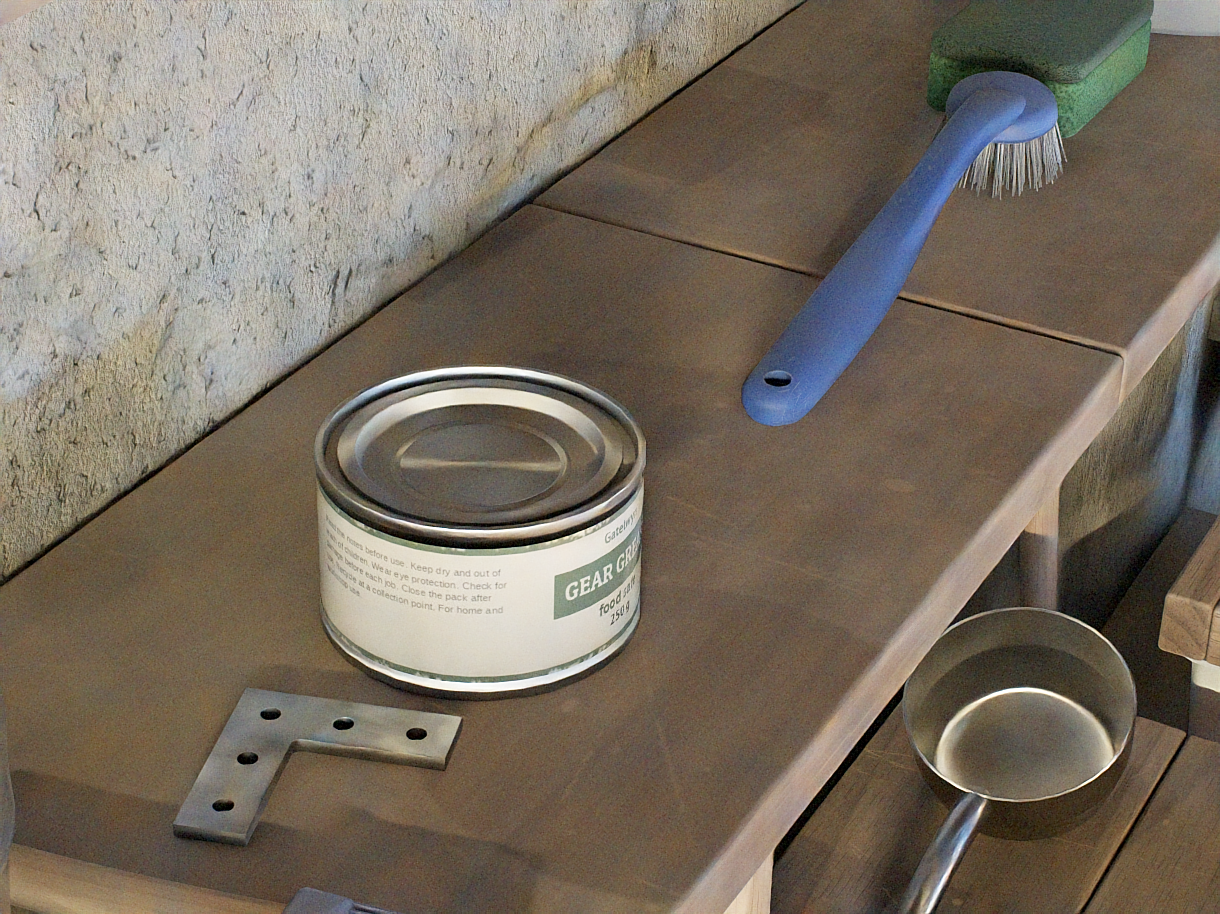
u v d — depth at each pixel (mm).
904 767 1520
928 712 1496
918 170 944
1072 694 1508
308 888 632
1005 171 1027
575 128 1023
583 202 993
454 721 702
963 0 1186
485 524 696
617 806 680
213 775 680
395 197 913
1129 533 2067
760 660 738
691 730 709
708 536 793
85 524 800
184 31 778
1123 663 1447
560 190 1001
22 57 715
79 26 733
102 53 746
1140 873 1444
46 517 781
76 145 746
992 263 957
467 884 652
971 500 815
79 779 684
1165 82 1109
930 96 1074
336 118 866
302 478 816
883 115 1071
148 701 714
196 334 826
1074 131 1054
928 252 964
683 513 804
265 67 821
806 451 838
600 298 925
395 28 884
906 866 1444
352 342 893
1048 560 1630
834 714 718
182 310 815
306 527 791
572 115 1017
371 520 699
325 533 723
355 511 702
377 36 875
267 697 710
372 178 896
